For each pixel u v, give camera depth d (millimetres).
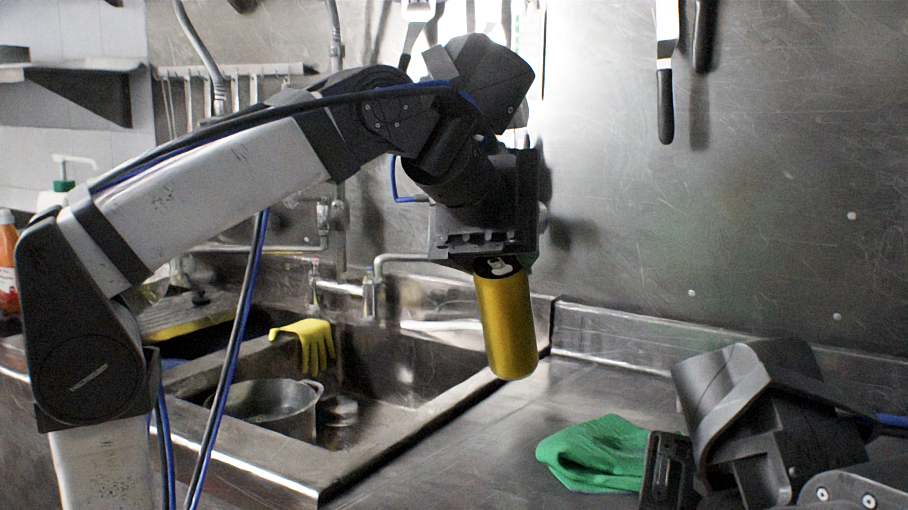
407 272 1561
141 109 1962
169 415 1062
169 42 1851
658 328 1220
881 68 1033
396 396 1487
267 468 871
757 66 1120
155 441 974
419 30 1401
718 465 381
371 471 902
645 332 1234
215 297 1689
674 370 377
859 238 1085
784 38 1093
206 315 1552
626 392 1155
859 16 1037
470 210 583
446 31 1407
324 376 1516
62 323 418
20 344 1353
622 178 1267
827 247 1110
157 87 1907
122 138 2029
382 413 1456
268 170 473
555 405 1101
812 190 1108
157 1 1850
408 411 1467
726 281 1200
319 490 824
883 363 1047
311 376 1481
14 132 2333
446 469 903
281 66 1621
